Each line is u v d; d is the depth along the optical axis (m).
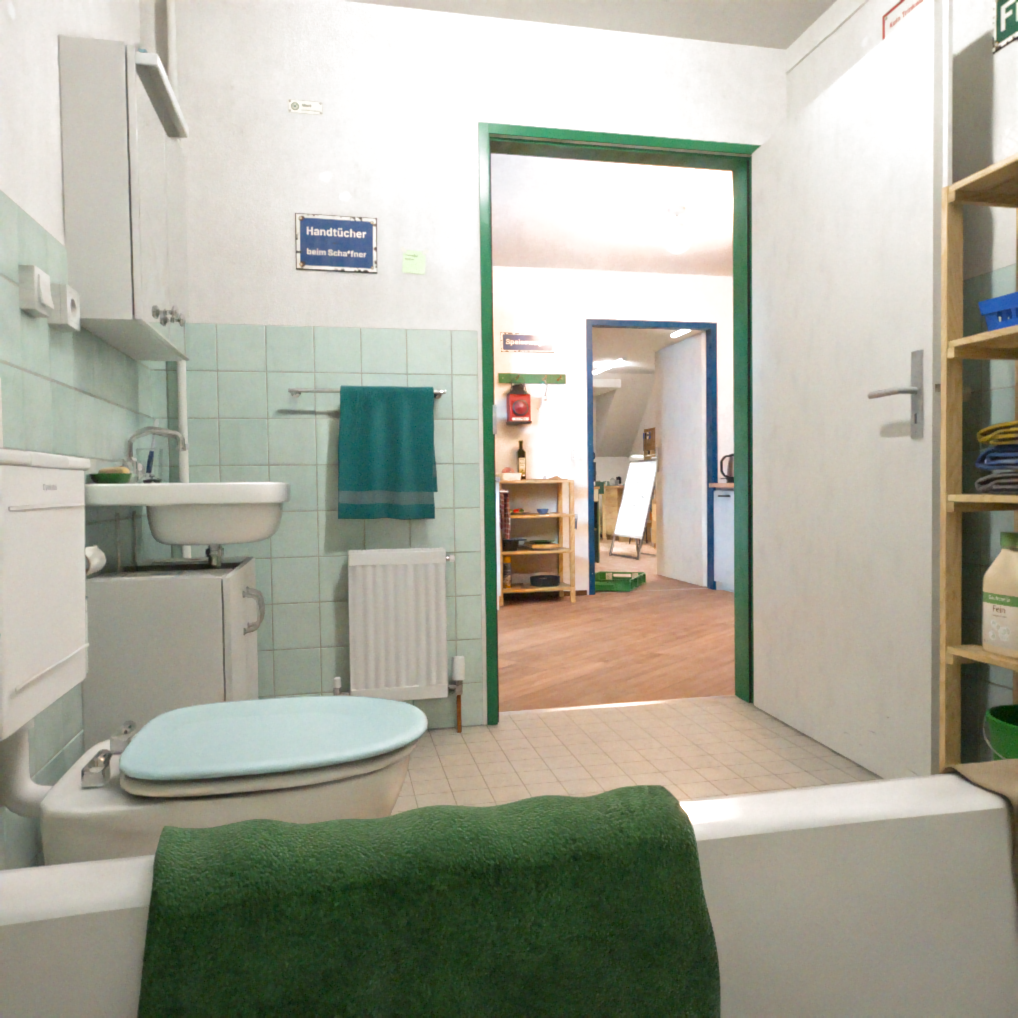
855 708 2.340
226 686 1.850
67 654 1.295
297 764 1.126
